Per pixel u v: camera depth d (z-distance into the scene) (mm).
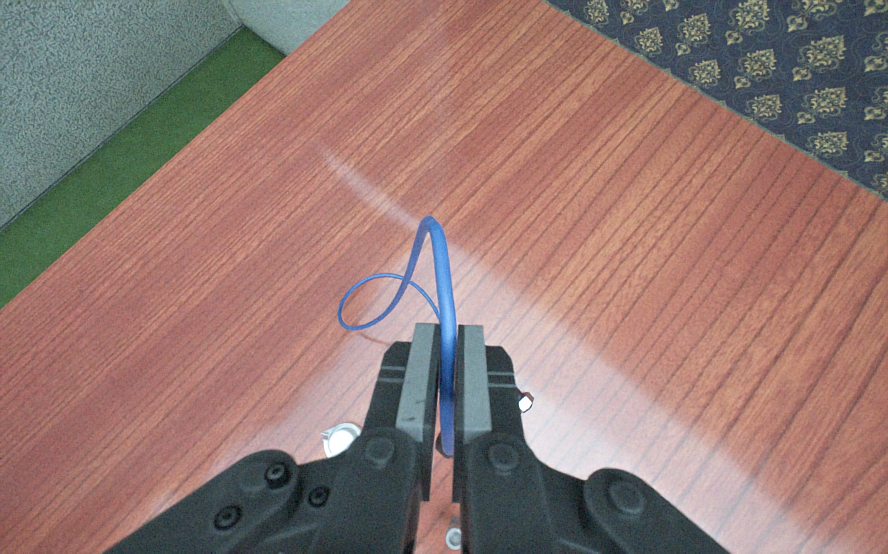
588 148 520
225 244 500
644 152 515
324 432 432
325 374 452
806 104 462
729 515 399
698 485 408
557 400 435
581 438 424
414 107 547
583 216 494
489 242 489
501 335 457
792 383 432
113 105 1535
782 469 409
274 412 442
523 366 446
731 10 440
